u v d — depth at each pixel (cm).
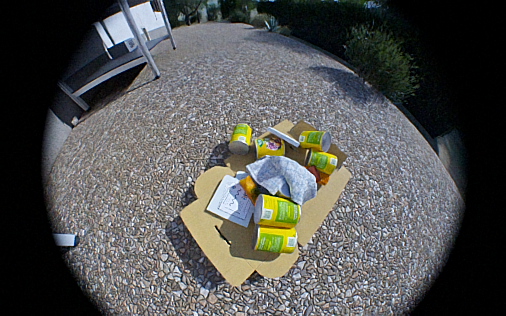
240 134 41.0
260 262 27.5
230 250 27.8
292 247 25.2
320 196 40.0
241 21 374.2
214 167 41.0
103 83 90.9
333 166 37.4
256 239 25.9
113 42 86.3
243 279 23.9
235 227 31.7
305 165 43.6
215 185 37.7
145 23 174.9
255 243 25.8
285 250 25.2
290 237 26.1
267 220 25.6
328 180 39.8
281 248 25.0
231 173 41.6
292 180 29.1
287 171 30.5
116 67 57.5
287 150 48.3
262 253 29.0
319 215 36.8
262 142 39.9
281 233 26.5
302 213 37.0
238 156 45.4
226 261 25.8
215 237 28.8
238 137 40.1
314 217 36.5
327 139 39.7
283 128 53.8
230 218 31.7
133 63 63.4
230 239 29.5
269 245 24.8
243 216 32.7
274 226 28.1
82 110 66.1
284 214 26.1
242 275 24.5
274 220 25.8
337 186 42.0
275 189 29.9
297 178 29.3
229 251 27.5
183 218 29.1
